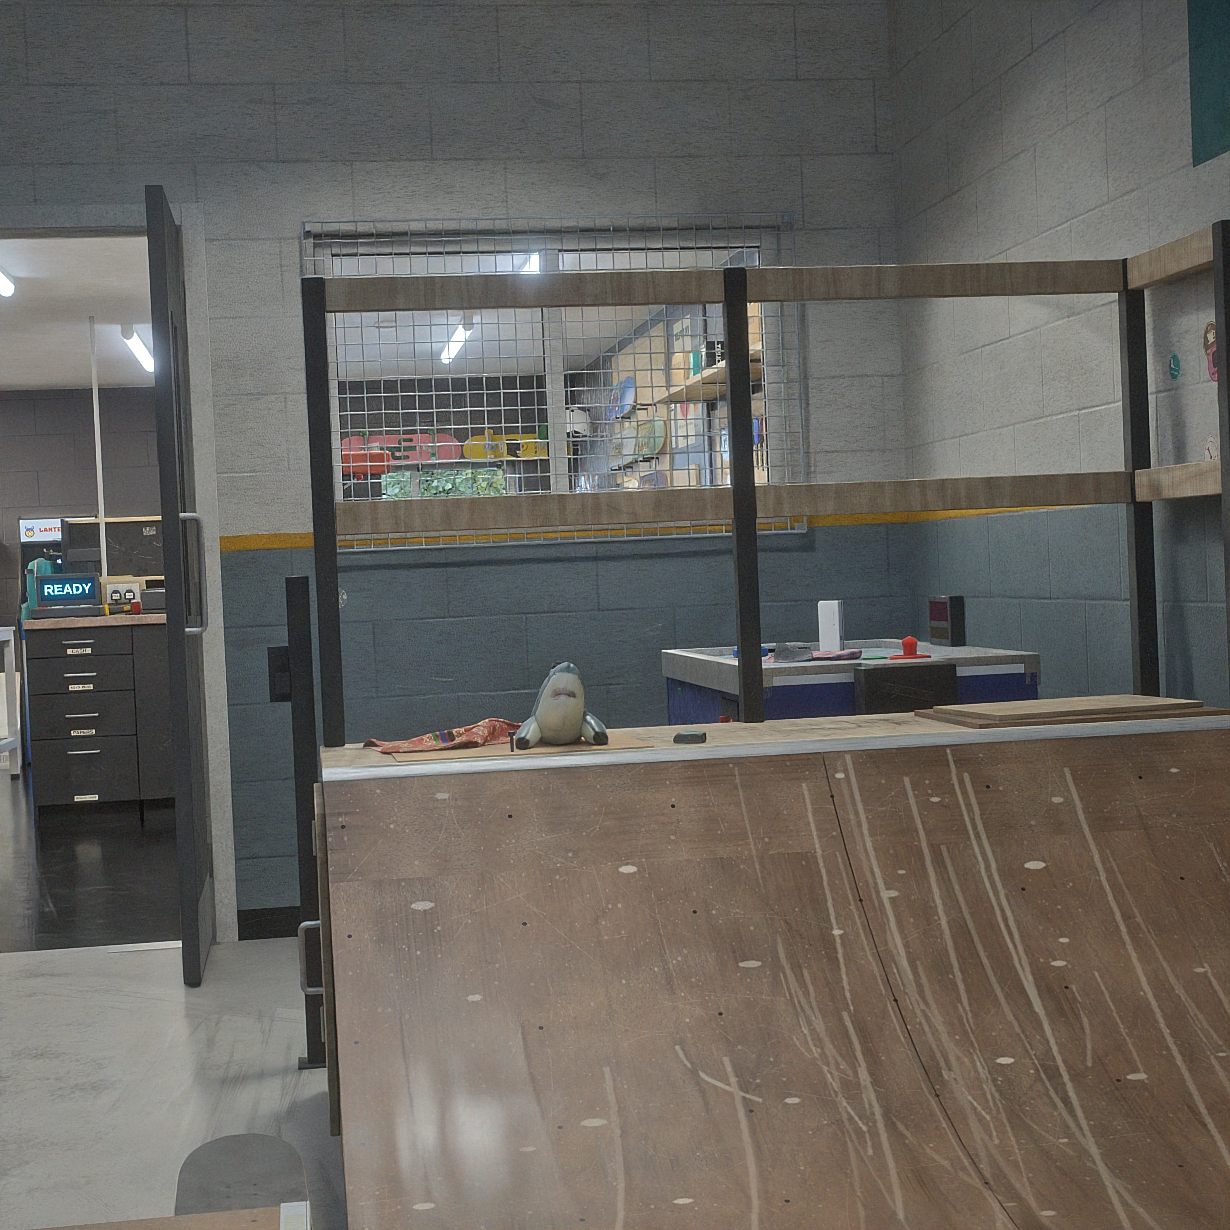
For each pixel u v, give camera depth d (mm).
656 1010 3327
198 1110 4114
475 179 6125
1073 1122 3107
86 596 9392
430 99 6102
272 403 6044
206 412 6001
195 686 5767
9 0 5919
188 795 5359
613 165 6187
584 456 6143
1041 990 3406
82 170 5955
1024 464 5305
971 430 5705
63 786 9170
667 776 3710
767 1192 2929
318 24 6051
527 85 6145
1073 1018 3348
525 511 4253
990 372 5529
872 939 3485
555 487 6213
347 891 3492
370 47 6074
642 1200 2910
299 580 4426
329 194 6061
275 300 6041
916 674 4552
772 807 3688
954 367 5826
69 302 9220
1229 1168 2987
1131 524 4463
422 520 4222
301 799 4432
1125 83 4568
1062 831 3703
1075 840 3690
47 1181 3671
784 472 6318
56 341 10629
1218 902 3601
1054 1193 2921
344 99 6064
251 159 6026
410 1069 3191
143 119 5979
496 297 4239
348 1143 3038
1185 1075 3227
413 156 6097
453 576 6130
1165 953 3494
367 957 3390
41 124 5936
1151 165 4451
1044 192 5080
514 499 4250
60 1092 4316
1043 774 3788
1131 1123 3107
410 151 6095
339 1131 3688
